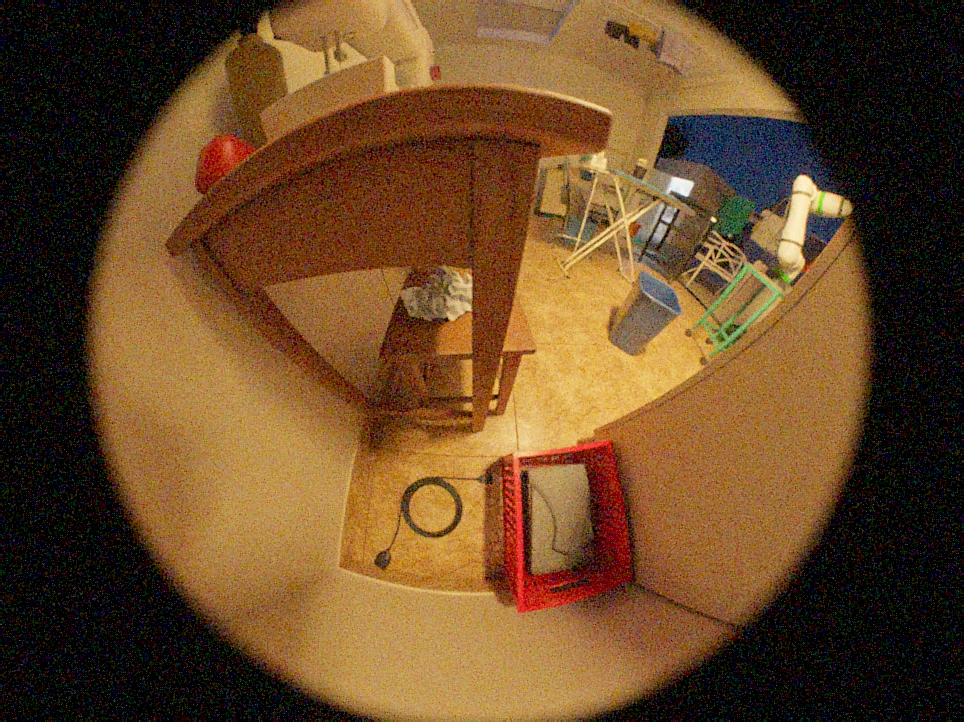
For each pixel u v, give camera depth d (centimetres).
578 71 96.9
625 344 85.5
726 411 14.2
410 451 56.9
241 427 15.4
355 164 7.3
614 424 43.2
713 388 17.3
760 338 9.8
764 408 8.1
